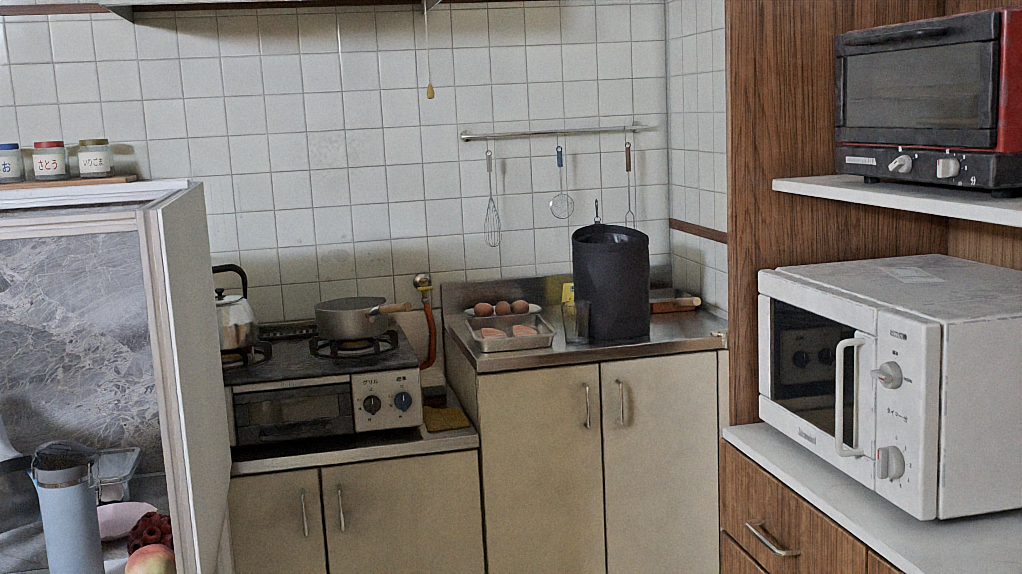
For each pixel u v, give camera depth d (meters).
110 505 1.936
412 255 2.968
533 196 3.016
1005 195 1.227
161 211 1.462
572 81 2.985
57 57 2.684
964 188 1.369
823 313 1.470
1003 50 1.171
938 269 1.584
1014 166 1.193
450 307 3.006
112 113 2.735
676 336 2.592
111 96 2.728
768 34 1.636
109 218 1.448
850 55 1.466
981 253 1.682
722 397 2.619
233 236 2.853
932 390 1.247
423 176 2.938
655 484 2.619
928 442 1.258
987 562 1.193
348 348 2.602
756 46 1.635
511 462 2.526
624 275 2.558
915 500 1.279
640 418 2.580
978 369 1.255
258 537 2.422
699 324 2.716
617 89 3.017
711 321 2.746
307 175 2.869
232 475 2.375
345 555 2.474
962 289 1.419
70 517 1.554
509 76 2.944
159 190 1.871
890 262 1.669
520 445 2.524
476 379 2.480
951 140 1.253
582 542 2.602
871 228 1.731
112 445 2.154
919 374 1.248
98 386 2.128
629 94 3.028
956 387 1.253
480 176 2.973
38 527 1.904
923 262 1.654
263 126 2.822
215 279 2.861
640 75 3.025
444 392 2.763
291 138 2.843
